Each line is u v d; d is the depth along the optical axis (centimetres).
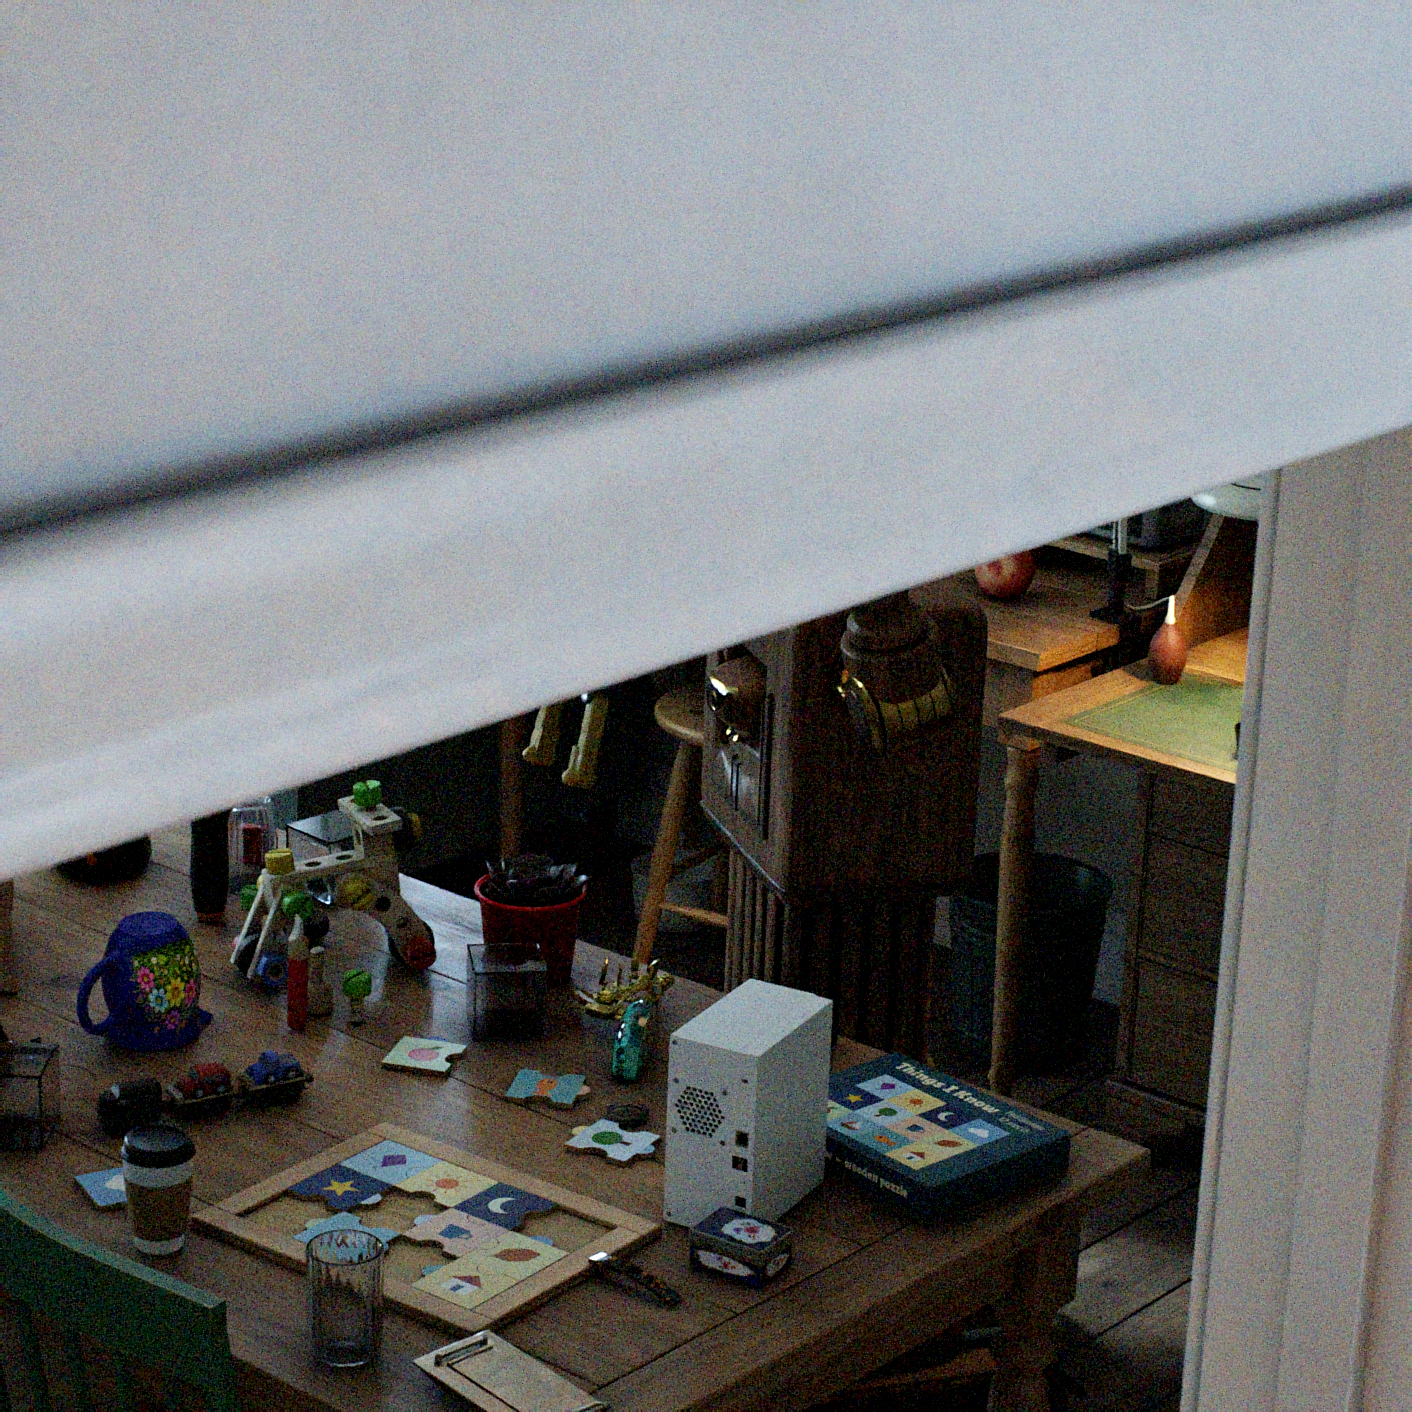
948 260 96.1
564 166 83.6
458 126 80.6
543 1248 326.0
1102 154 100.5
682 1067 328.6
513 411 84.2
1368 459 134.0
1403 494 133.3
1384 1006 138.9
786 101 89.3
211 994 380.4
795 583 91.9
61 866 409.3
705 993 385.7
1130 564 513.2
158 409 75.7
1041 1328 356.3
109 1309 296.4
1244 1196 146.8
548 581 84.4
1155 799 505.3
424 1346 310.4
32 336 72.7
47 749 73.8
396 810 384.8
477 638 83.4
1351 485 136.1
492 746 592.7
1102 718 474.7
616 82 84.3
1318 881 141.1
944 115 94.4
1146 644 529.5
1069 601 524.1
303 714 79.4
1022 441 98.1
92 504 75.0
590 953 394.9
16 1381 360.3
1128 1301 482.0
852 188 92.1
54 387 73.4
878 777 413.2
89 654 73.6
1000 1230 335.3
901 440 93.5
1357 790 137.5
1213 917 503.3
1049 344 97.1
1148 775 505.1
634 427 84.6
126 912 401.0
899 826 414.8
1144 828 507.6
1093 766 572.0
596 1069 366.1
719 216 88.4
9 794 73.5
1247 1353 148.5
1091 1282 486.8
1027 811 513.8
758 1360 310.3
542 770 603.8
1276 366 107.5
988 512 97.8
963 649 411.5
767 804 416.5
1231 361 105.2
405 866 583.3
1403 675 135.1
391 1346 310.2
